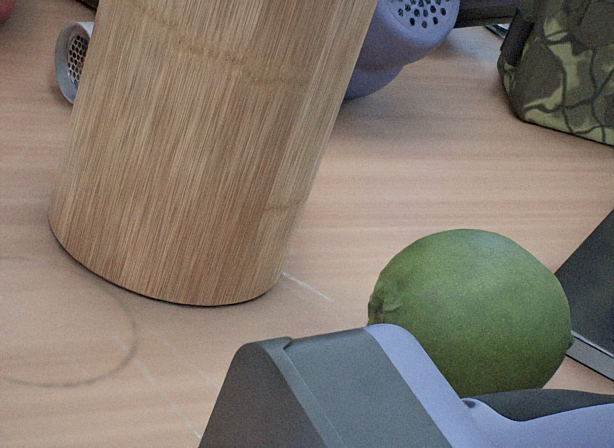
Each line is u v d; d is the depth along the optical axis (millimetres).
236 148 414
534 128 703
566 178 654
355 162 591
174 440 380
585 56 686
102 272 440
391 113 657
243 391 312
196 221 426
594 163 685
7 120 522
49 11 634
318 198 548
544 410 345
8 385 379
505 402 345
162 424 385
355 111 644
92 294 433
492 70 766
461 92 716
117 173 424
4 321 405
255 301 461
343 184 567
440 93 705
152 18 400
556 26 678
